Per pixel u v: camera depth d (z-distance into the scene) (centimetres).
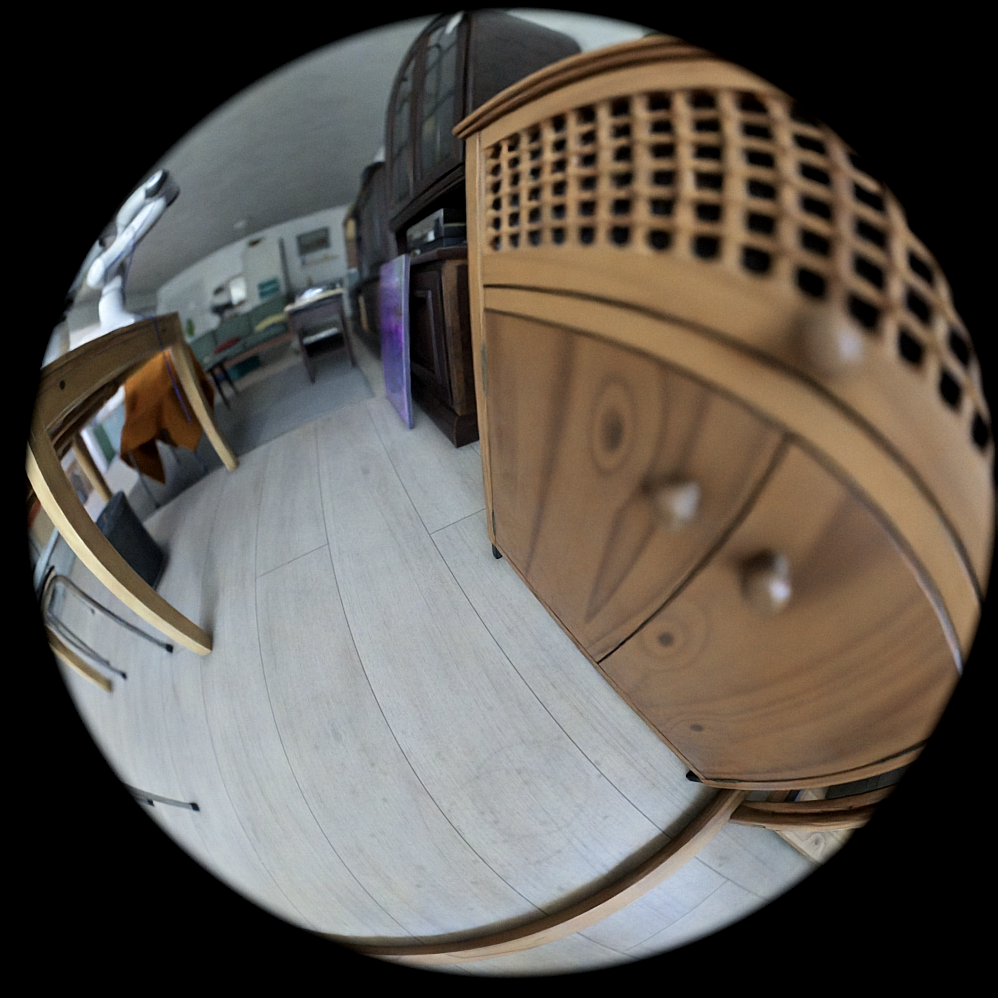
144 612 17.8
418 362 93.7
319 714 32.3
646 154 6.1
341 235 320.0
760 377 9.0
